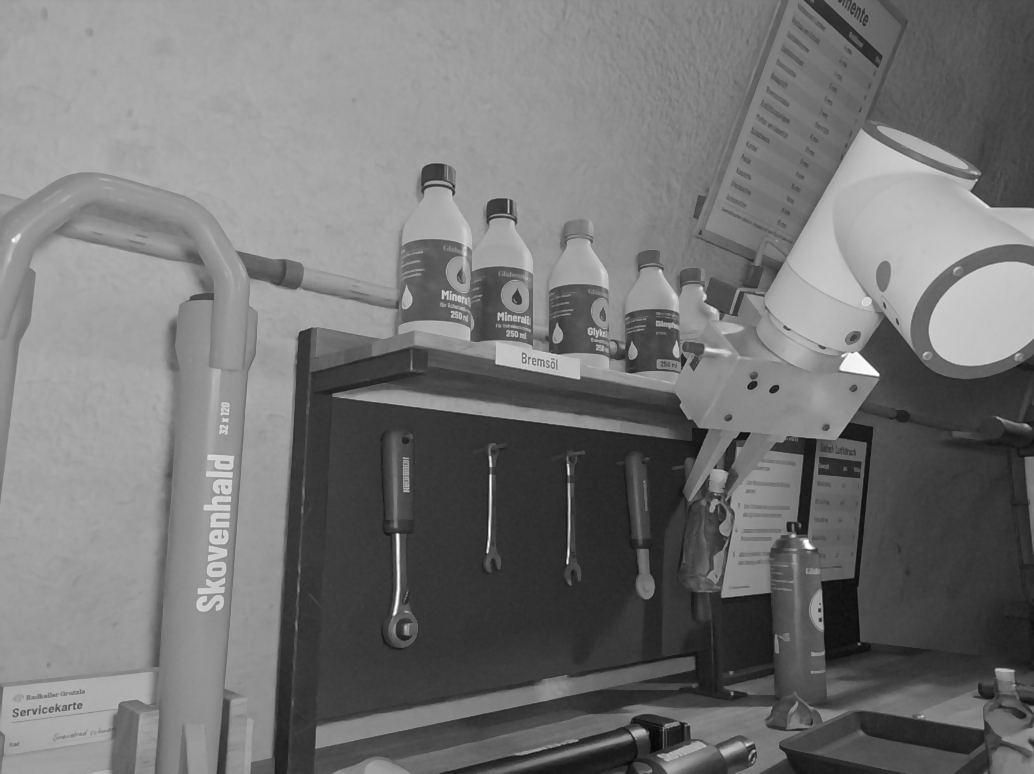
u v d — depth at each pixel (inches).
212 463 19.16
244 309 19.34
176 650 18.40
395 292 32.61
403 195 34.81
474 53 35.05
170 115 27.58
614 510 38.22
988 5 57.67
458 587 31.30
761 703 40.11
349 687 27.59
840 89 49.26
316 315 33.05
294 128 30.73
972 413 83.13
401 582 27.49
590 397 32.83
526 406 41.46
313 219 32.02
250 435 31.66
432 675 30.00
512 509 33.72
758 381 22.61
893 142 19.20
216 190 29.12
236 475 19.67
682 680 45.73
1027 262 15.69
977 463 87.83
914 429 74.68
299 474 27.35
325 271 32.90
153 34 26.70
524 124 37.71
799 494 51.45
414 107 33.87
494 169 37.48
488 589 32.33
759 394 22.97
